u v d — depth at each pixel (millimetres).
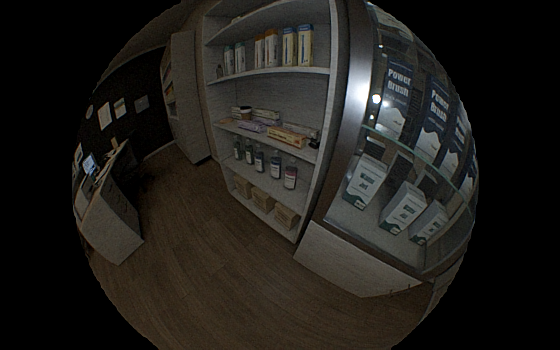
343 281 534
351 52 113
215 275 737
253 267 817
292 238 915
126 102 1002
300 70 279
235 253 892
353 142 216
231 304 583
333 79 235
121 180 1342
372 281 362
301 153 462
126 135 1364
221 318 483
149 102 1514
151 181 1490
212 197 1311
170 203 1209
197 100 1248
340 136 229
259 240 987
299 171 831
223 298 609
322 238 451
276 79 557
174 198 1270
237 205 1246
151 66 1006
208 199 1288
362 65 118
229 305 575
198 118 1399
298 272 788
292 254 899
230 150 1038
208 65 516
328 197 334
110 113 726
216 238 974
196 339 269
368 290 416
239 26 267
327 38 270
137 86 1032
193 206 1207
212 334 355
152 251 747
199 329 359
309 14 165
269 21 247
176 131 1640
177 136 1757
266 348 321
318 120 561
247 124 615
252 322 492
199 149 1640
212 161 1823
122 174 926
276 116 625
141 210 1069
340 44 166
